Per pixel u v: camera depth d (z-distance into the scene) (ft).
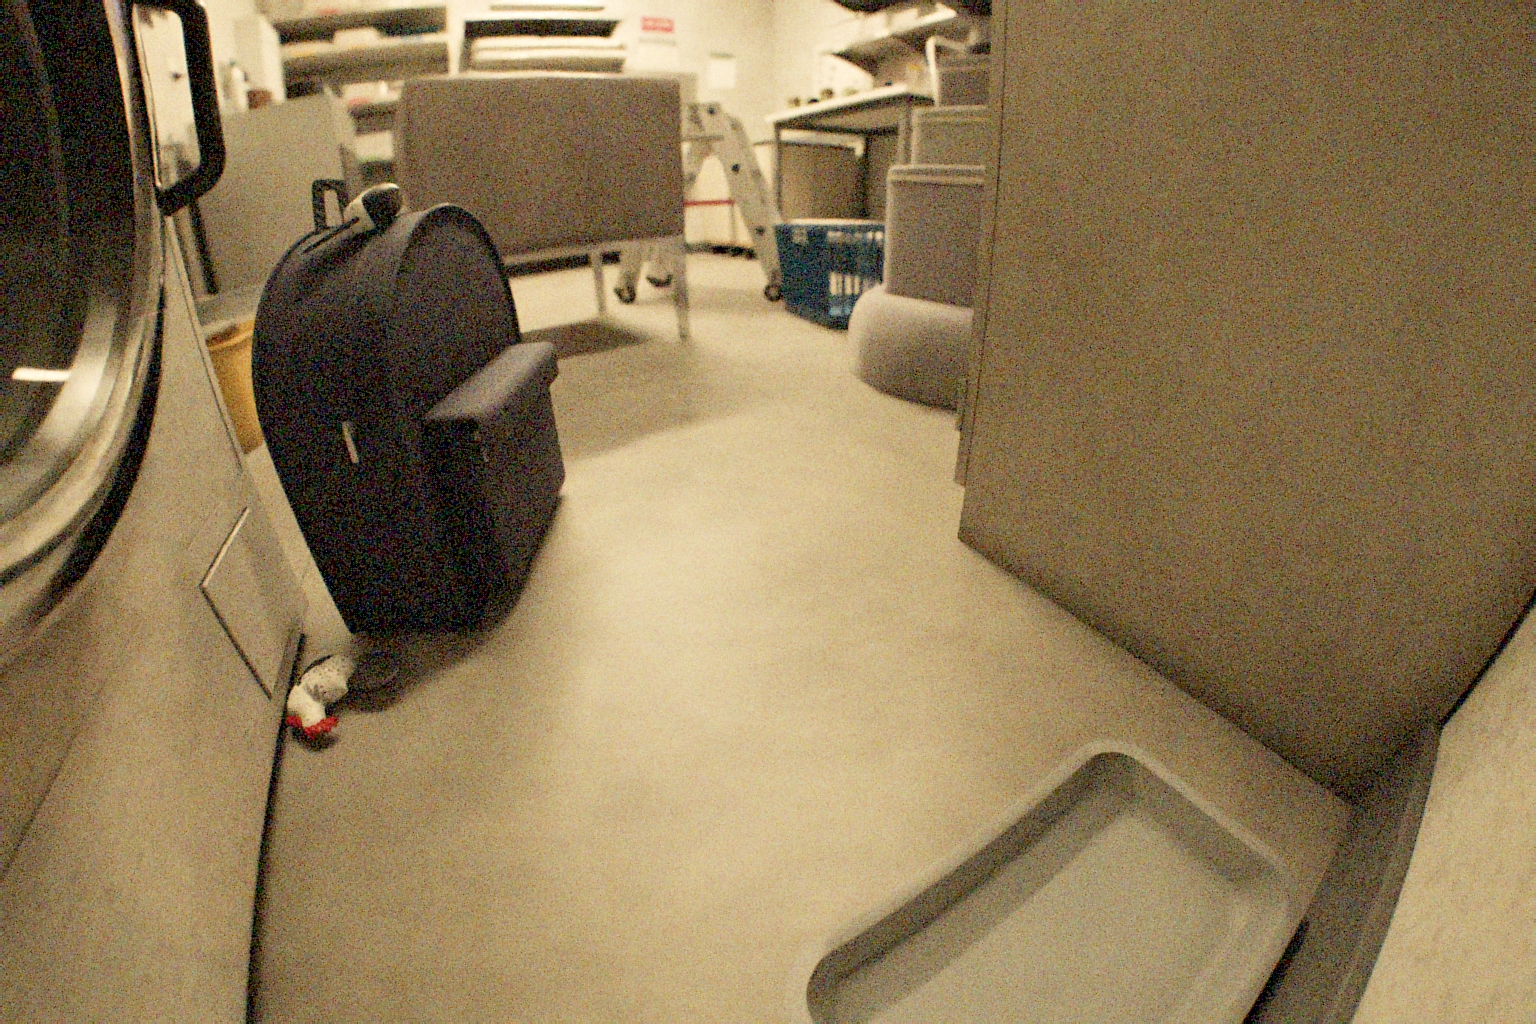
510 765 1.230
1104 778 1.150
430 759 1.212
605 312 6.623
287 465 1.271
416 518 1.424
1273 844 0.961
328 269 1.236
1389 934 0.495
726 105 12.757
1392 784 0.817
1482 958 0.291
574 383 3.986
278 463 1.260
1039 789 1.077
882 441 3.007
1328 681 1.041
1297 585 1.090
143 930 0.443
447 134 3.153
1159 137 1.097
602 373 4.194
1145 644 1.521
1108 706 1.402
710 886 1.004
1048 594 1.828
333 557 1.424
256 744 0.984
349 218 1.247
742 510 2.361
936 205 3.315
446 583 1.542
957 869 0.938
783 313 6.241
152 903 0.485
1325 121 0.773
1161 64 1.016
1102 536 1.588
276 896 0.810
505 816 1.103
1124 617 1.573
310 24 6.653
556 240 4.013
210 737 0.815
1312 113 0.788
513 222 3.731
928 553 2.085
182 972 0.472
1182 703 1.382
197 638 0.879
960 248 3.327
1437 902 0.437
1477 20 0.470
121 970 0.374
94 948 0.353
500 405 1.573
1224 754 1.209
